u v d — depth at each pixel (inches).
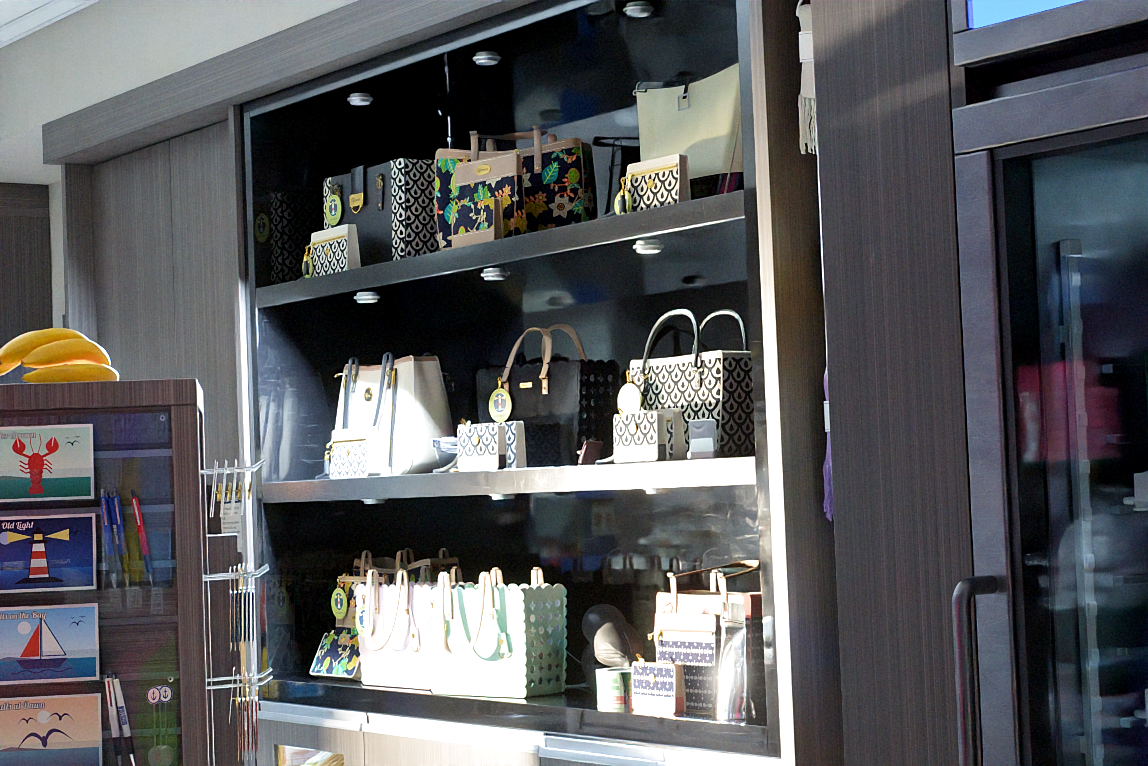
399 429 211.85
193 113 229.18
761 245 159.60
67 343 126.29
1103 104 79.76
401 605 204.21
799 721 157.40
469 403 220.94
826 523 160.05
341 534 226.85
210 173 236.69
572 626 207.05
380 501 213.12
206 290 237.55
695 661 173.16
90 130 248.03
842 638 92.66
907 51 89.45
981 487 84.63
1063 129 81.28
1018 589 83.45
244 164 224.52
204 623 120.36
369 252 214.86
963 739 82.73
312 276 216.72
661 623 177.06
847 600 92.41
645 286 197.93
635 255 185.72
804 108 158.79
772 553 159.66
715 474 164.81
